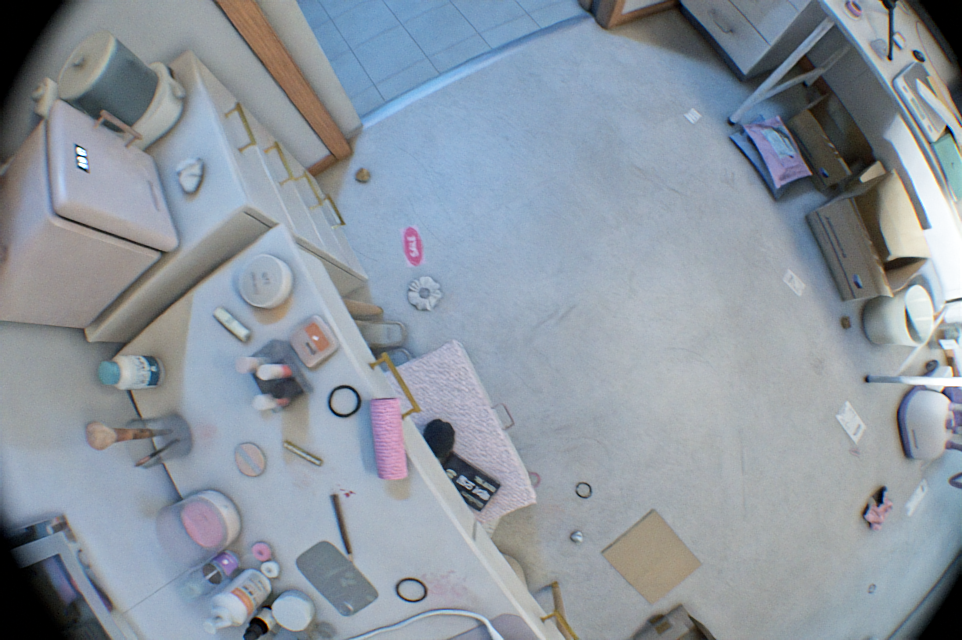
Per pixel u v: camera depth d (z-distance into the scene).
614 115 1.441
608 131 1.436
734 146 1.436
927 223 1.244
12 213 0.336
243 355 0.648
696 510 1.350
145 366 0.594
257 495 0.633
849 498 1.344
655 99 1.446
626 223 1.414
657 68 1.456
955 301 1.229
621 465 1.362
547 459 1.365
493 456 0.923
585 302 1.397
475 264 1.405
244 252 0.659
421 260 1.405
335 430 0.641
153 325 0.652
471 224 1.414
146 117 0.553
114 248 0.474
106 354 0.676
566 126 1.437
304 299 0.654
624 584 1.333
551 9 1.474
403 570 0.626
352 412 0.638
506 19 1.470
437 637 0.617
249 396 0.644
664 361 1.384
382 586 0.624
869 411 1.368
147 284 0.598
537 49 1.459
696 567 1.330
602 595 1.330
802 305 1.396
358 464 0.638
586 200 1.419
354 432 0.641
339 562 0.625
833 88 1.379
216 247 0.660
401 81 1.450
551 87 1.448
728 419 1.371
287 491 0.634
